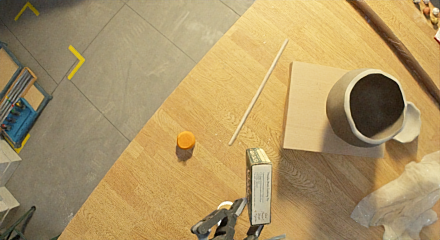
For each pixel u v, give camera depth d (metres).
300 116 0.570
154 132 0.661
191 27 1.485
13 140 1.363
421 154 0.664
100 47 1.476
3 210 1.294
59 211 1.430
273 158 0.661
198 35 1.483
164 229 0.650
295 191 0.657
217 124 0.663
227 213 0.317
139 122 1.459
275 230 0.653
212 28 1.485
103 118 1.458
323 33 0.676
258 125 0.664
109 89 1.466
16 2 1.488
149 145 0.660
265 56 0.672
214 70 0.669
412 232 0.626
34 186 1.435
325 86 0.573
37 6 1.487
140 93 1.466
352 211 0.656
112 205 0.652
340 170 0.661
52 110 1.457
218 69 0.669
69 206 1.433
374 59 0.674
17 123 1.399
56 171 1.441
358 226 0.654
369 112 0.550
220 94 0.666
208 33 1.484
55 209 1.431
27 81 1.396
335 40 0.675
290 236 0.652
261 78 0.669
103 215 0.650
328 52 0.674
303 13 0.678
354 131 0.440
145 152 0.659
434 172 0.508
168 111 0.664
